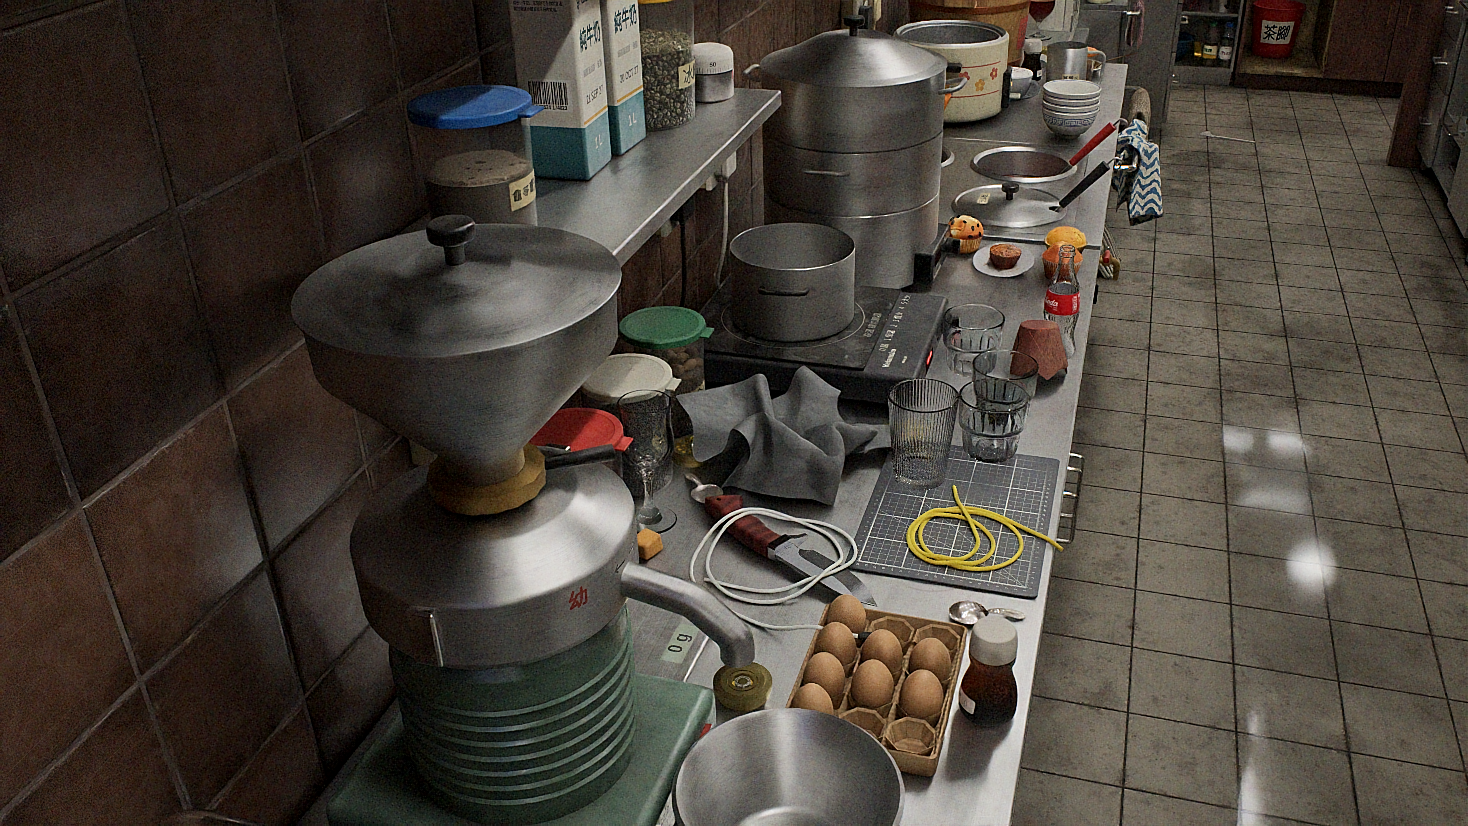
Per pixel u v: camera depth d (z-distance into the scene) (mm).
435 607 891
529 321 817
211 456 956
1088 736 2342
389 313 824
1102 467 3159
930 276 2072
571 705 979
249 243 968
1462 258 4258
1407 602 2655
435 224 858
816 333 1802
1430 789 2198
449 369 794
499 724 962
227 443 972
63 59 773
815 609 1371
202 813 772
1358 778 2227
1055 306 1824
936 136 2023
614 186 1257
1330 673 2470
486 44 1281
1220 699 2417
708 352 1795
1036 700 2431
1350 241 4413
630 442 1408
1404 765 2250
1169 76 5288
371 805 1041
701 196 2002
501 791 998
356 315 827
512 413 835
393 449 1209
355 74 1071
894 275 2057
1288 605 2659
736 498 1525
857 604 1293
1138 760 2284
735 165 1950
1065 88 2833
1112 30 4346
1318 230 4511
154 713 932
